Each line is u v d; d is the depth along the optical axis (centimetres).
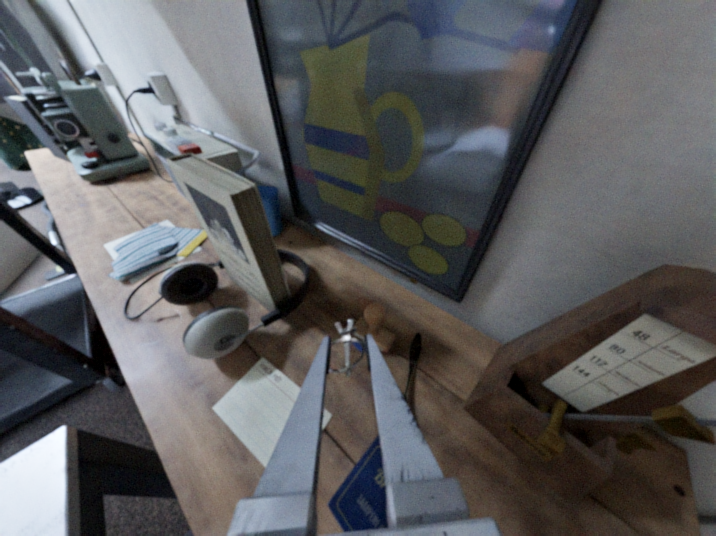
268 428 26.5
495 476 23.8
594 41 16.5
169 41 52.8
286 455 10.7
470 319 38.0
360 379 30.6
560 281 26.2
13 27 91.4
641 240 20.2
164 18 49.3
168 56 56.7
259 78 40.3
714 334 12.4
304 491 9.5
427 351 33.5
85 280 43.0
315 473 10.4
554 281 26.6
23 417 73.8
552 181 22.0
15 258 140.6
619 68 16.4
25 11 97.0
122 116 120.0
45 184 71.8
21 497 21.4
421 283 38.5
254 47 37.3
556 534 21.1
